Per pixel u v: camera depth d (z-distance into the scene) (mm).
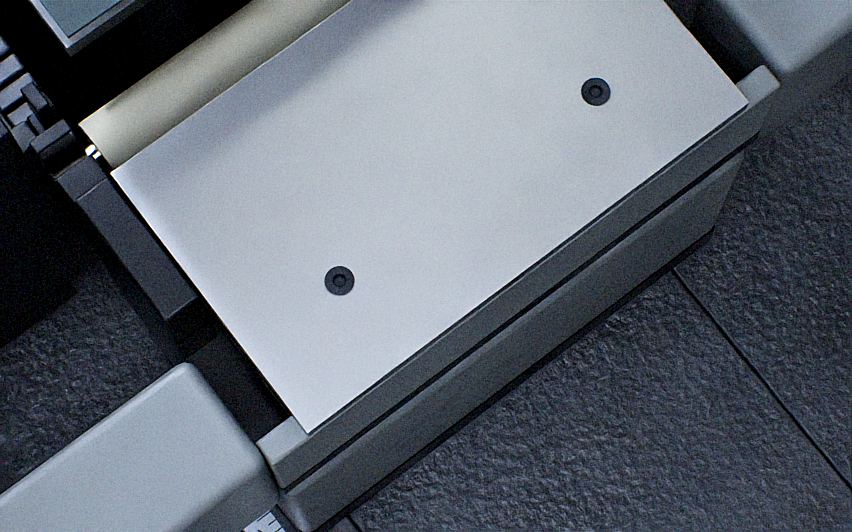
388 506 1085
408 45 877
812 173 1128
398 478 1088
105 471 833
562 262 889
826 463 1089
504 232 857
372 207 860
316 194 861
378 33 878
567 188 861
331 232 857
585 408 1097
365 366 843
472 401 1037
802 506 1084
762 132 951
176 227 858
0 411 1098
